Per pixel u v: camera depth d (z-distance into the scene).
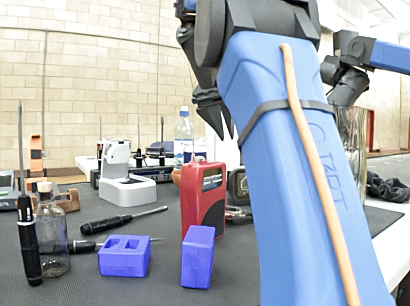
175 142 0.833
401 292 0.765
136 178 0.629
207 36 0.183
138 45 5.477
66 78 4.760
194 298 0.235
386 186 0.577
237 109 0.181
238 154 0.841
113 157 0.595
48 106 4.636
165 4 5.705
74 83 4.854
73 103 4.884
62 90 4.745
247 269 0.291
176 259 0.315
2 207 0.439
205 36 0.189
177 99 6.111
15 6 4.053
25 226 0.223
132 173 0.718
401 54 0.430
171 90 6.007
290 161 0.129
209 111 0.477
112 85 5.269
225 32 0.181
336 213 0.111
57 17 4.513
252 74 0.156
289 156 0.131
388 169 6.275
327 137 0.138
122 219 0.422
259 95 0.151
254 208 0.159
